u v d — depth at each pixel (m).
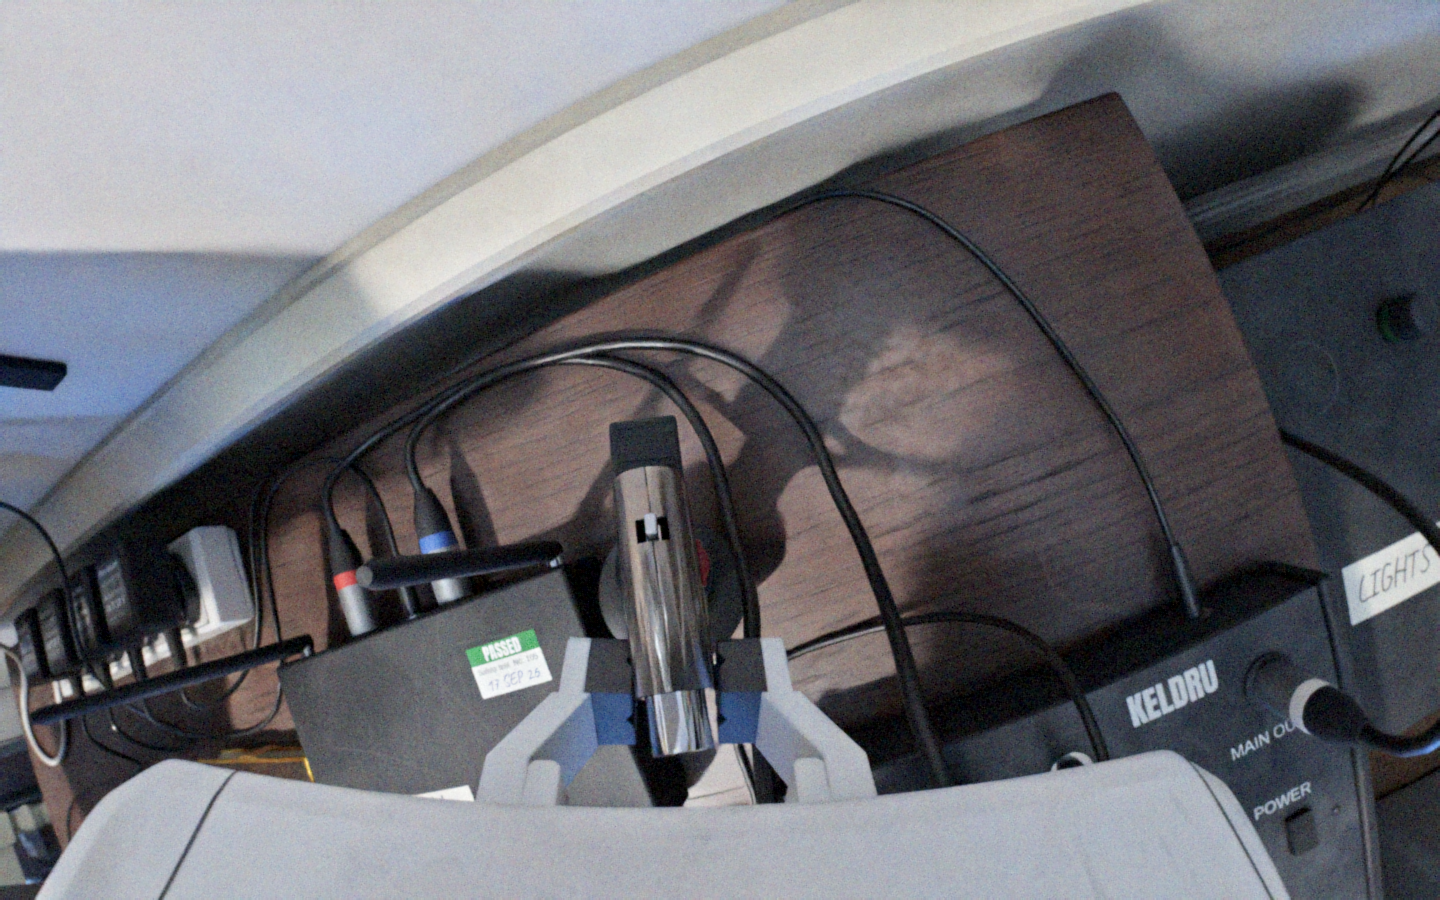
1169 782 0.092
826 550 0.289
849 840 0.085
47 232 0.147
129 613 0.285
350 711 0.292
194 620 0.327
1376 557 0.352
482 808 0.086
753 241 0.302
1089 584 0.264
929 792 0.094
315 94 0.164
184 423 0.281
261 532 0.356
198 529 0.336
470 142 0.221
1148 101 0.381
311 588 0.349
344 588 0.306
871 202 0.291
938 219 0.278
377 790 0.287
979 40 0.215
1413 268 0.351
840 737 0.112
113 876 0.060
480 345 0.411
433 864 0.076
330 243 0.239
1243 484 0.251
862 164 0.360
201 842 0.070
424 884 0.073
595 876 0.078
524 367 0.311
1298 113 0.486
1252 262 0.383
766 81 0.223
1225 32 0.304
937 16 0.211
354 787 0.290
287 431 0.403
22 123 0.109
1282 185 0.704
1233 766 0.202
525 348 0.323
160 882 0.062
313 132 0.179
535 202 0.242
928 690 0.276
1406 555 0.346
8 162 0.116
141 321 0.217
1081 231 0.271
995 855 0.083
